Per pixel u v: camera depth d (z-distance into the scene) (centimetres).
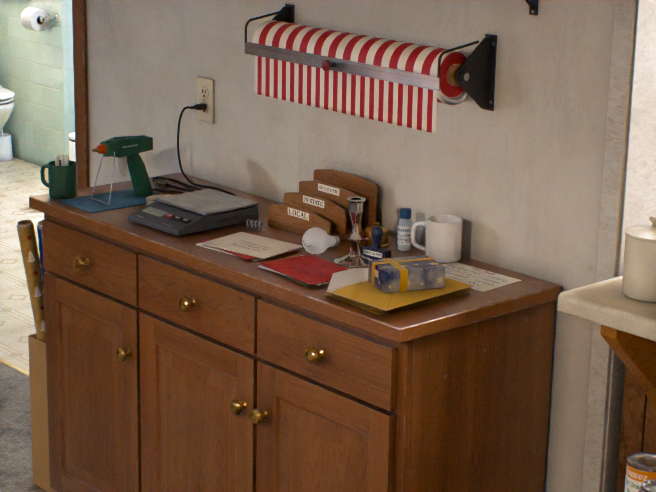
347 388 307.1
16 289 602.1
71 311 383.5
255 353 328.9
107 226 360.9
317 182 362.1
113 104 436.4
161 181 397.2
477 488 318.1
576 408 324.1
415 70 324.7
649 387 304.3
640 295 291.1
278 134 383.5
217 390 340.9
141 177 385.5
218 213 358.2
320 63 345.4
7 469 435.2
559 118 315.0
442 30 335.7
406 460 301.6
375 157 358.2
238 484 340.4
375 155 358.1
